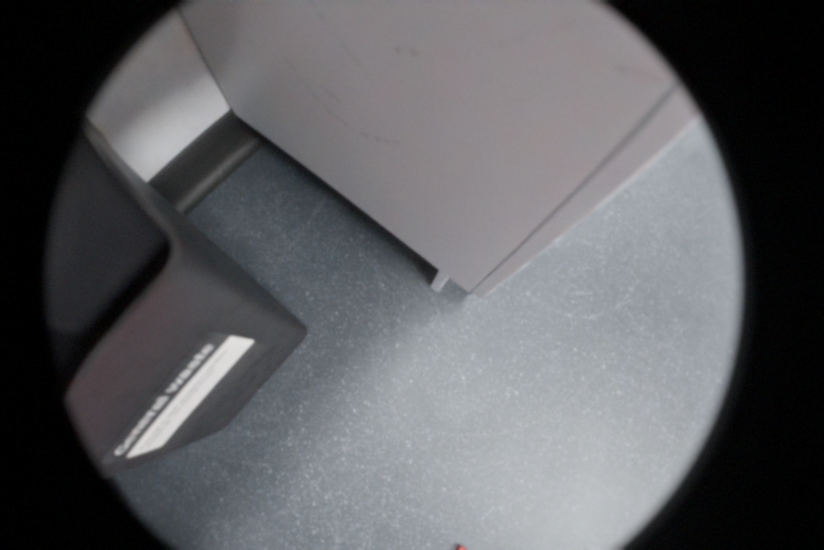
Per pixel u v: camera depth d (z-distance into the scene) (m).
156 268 0.443
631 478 0.466
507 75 0.159
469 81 0.178
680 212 0.616
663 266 0.578
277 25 0.251
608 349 0.531
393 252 0.576
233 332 0.282
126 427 0.218
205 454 0.472
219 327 0.253
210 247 0.323
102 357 0.153
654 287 0.565
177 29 0.368
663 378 0.515
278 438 0.484
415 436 0.489
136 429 0.234
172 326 0.191
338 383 0.510
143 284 0.440
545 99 0.155
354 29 0.202
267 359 0.426
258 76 0.358
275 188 0.611
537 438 0.488
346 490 0.464
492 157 0.217
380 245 0.580
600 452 0.481
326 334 0.532
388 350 0.526
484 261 0.346
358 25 0.197
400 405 0.502
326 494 0.461
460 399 0.506
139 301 0.159
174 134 0.488
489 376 0.516
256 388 0.479
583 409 0.501
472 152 0.227
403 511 0.456
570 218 0.212
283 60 0.293
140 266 0.416
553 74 0.141
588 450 0.482
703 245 0.595
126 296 0.424
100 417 0.175
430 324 0.540
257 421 0.490
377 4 0.173
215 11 0.290
